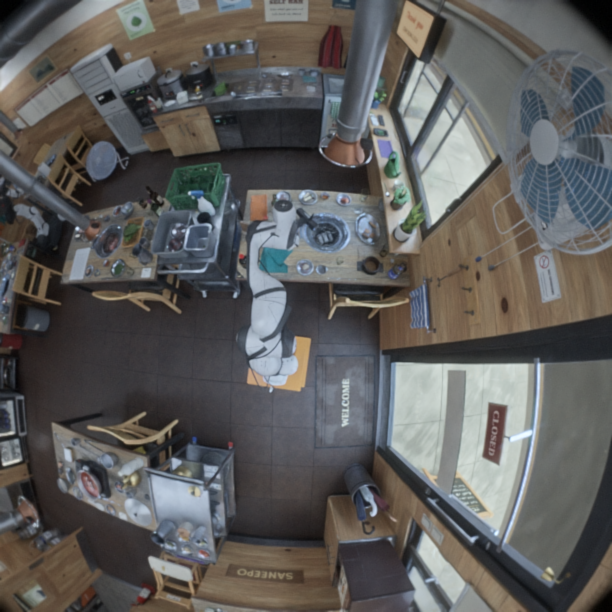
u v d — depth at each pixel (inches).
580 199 7.30
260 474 79.76
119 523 72.02
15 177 23.58
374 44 14.59
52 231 90.97
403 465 58.96
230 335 88.55
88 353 86.58
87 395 83.28
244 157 102.84
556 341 18.63
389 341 78.61
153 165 103.49
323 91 74.58
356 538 49.64
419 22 22.93
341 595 33.65
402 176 60.97
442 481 39.86
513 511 18.41
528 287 23.33
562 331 17.75
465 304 38.73
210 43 56.13
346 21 47.22
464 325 38.89
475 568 18.48
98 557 64.94
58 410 81.17
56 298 91.00
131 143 96.70
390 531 50.81
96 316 89.49
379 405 84.21
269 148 103.85
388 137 64.00
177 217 57.02
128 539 70.36
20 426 72.53
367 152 98.71
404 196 53.60
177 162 103.24
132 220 64.64
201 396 84.65
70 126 75.75
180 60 61.68
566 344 17.40
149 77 59.94
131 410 82.96
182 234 58.70
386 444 74.50
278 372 41.68
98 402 82.96
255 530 74.97
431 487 42.51
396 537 48.06
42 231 84.03
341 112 26.48
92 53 38.15
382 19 11.20
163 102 71.92
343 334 88.77
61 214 42.26
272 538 72.98
